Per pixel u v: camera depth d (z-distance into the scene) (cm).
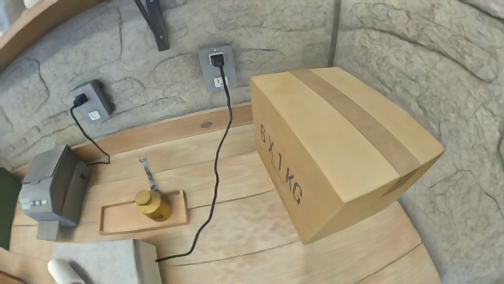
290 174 31.7
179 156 56.3
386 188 20.1
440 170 27.9
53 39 24.6
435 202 29.2
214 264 33.8
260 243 37.0
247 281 30.9
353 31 40.2
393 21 26.6
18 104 29.7
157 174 51.6
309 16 41.8
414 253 29.5
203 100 56.8
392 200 32.7
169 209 41.0
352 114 27.4
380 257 31.1
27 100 31.1
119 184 49.2
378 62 37.0
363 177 19.2
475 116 17.7
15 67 21.5
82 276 20.9
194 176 50.7
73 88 38.3
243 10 37.6
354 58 44.4
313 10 40.3
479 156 18.1
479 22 8.8
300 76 37.4
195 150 57.8
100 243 27.2
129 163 55.2
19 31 7.8
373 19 31.3
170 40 39.2
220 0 34.4
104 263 24.2
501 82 10.2
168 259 34.2
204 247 36.6
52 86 34.1
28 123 36.9
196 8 34.7
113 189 47.8
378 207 31.2
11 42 8.5
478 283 10.6
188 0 32.3
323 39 49.0
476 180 18.9
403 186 25.1
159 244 36.8
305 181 26.0
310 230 29.3
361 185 18.5
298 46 49.6
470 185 20.1
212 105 59.2
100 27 28.9
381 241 33.8
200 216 42.2
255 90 37.1
